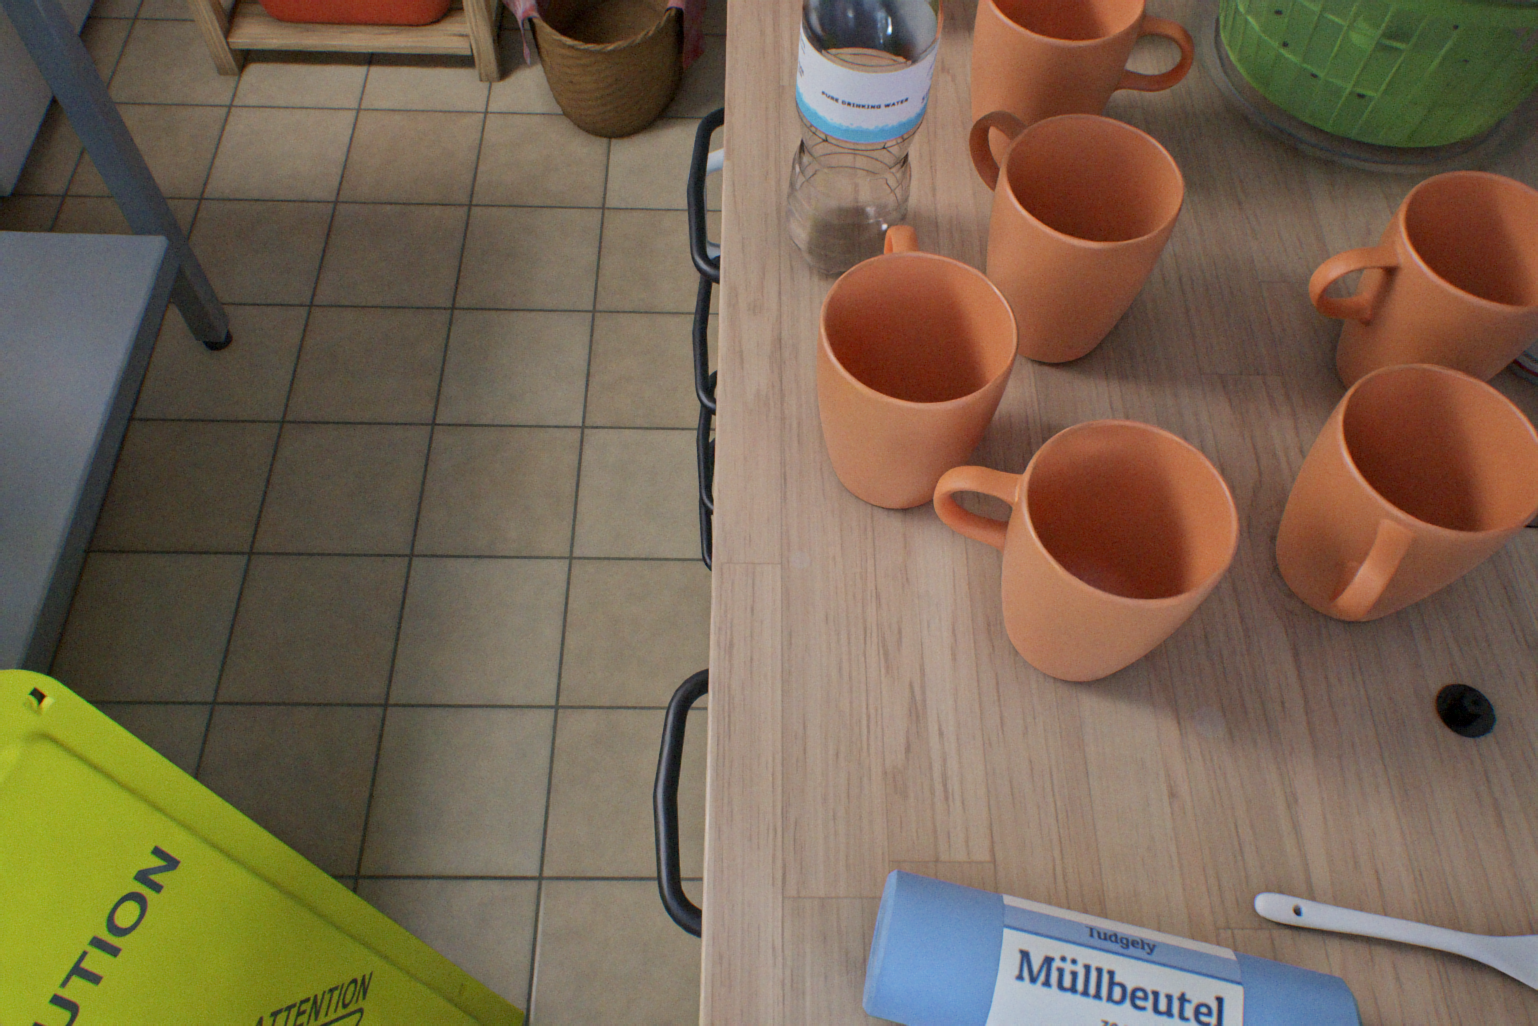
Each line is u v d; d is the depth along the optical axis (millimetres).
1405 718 537
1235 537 465
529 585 1568
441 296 1801
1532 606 567
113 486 1620
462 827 1409
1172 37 625
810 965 476
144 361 1495
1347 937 489
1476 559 488
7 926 655
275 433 1671
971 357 561
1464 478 534
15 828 644
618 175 1936
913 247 543
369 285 1807
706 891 489
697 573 1585
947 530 577
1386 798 518
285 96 2000
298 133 1958
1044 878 496
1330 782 521
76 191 1880
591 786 1438
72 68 1324
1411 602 530
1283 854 505
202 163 1918
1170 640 552
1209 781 519
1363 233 682
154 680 1486
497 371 1736
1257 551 577
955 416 499
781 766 516
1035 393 619
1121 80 654
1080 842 504
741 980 473
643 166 1948
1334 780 521
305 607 1542
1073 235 634
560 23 2075
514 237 1863
